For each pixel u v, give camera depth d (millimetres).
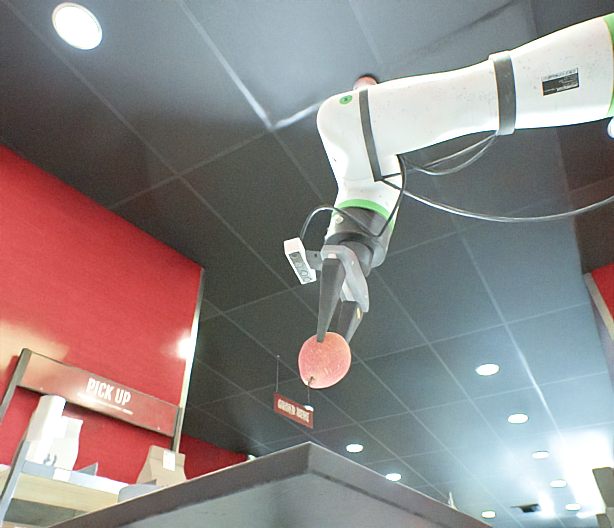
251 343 4165
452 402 5028
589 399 4971
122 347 2651
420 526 600
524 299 3697
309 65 2293
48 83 2364
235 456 6039
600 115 682
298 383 4727
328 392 4875
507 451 6052
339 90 2388
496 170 2769
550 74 657
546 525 8666
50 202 2695
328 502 525
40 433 1843
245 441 5818
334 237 796
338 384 4745
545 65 659
